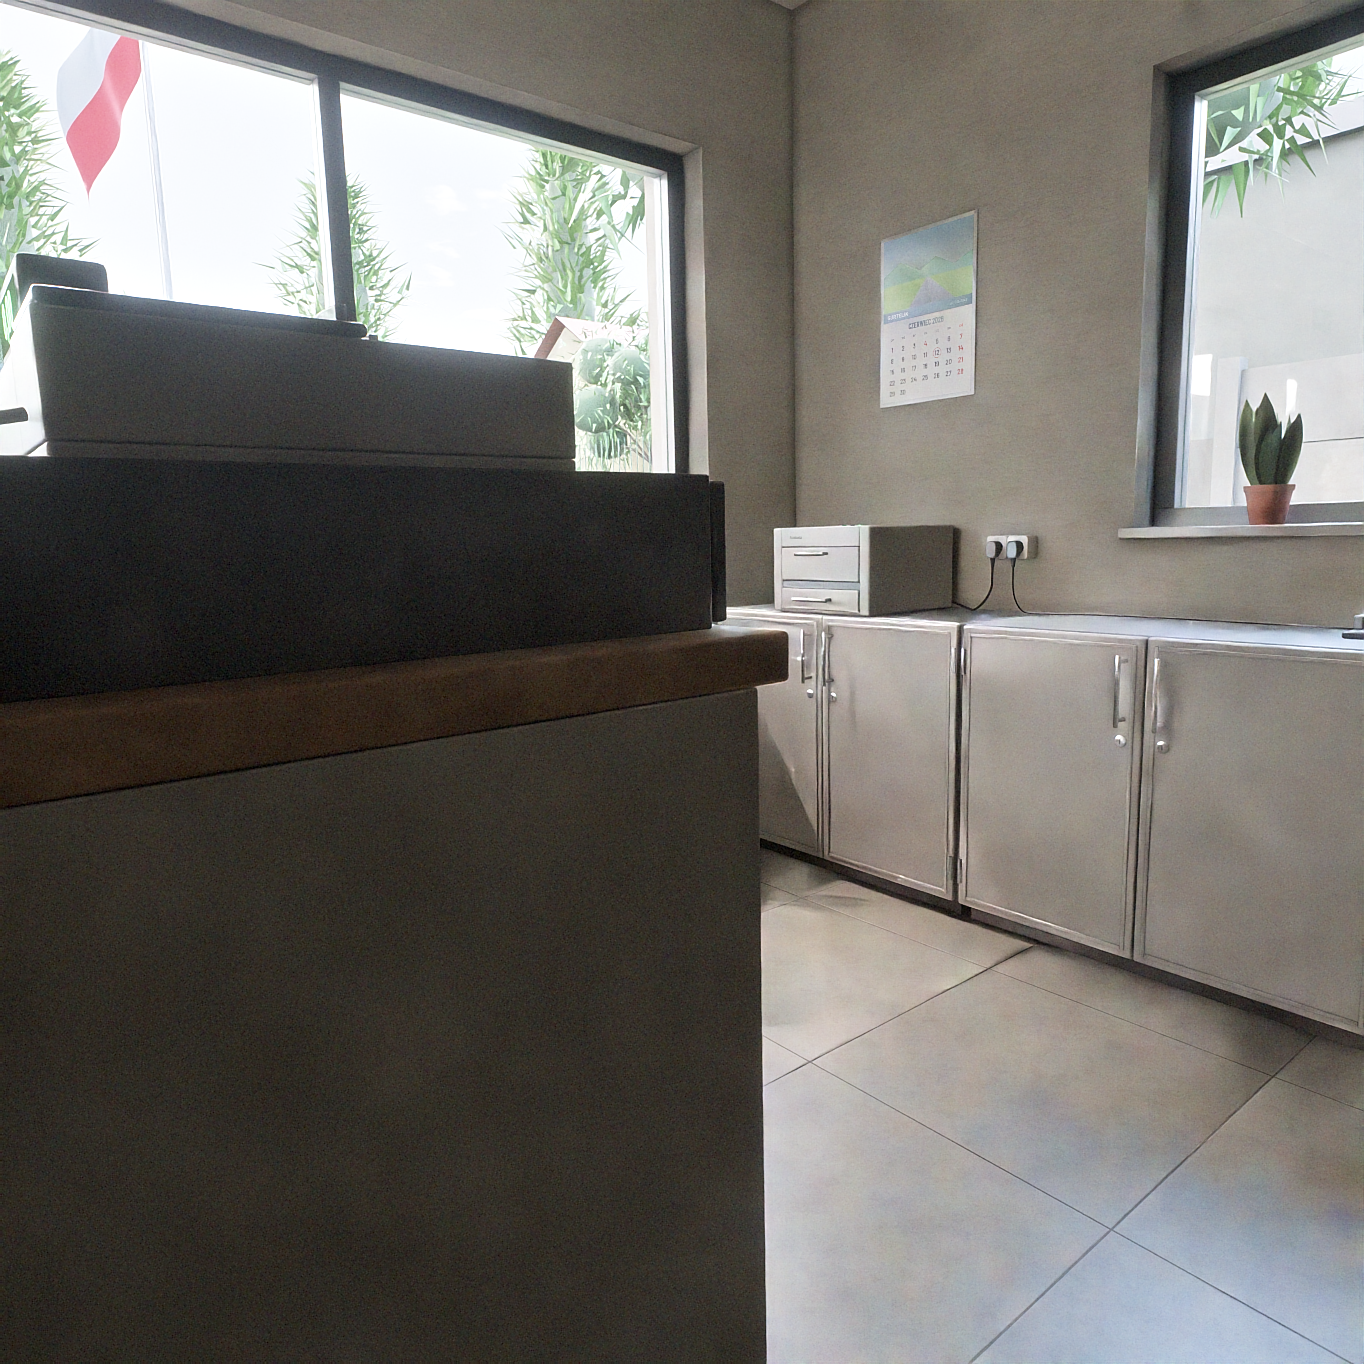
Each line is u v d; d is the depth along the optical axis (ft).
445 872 1.624
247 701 1.396
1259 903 6.267
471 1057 1.692
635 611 2.024
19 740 1.226
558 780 1.750
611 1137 1.914
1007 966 7.335
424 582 1.721
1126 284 7.855
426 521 1.712
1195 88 7.605
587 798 1.795
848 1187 4.907
